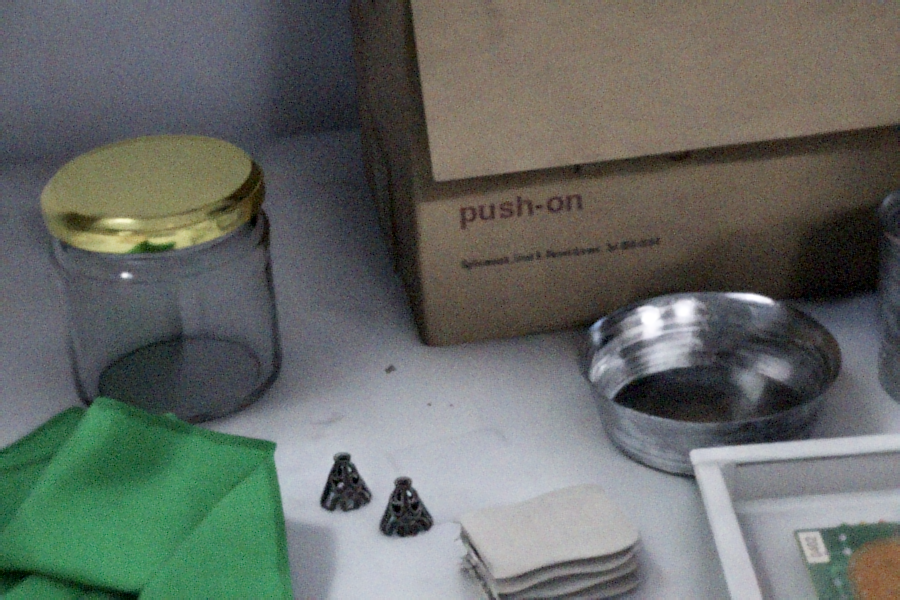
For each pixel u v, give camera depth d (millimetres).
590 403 777
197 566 646
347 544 703
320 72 1011
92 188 759
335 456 718
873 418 756
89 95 1002
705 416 760
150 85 1003
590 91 747
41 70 993
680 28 751
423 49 740
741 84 753
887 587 642
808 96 757
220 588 648
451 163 739
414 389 794
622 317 779
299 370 813
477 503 721
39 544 660
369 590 679
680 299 787
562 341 821
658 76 750
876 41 760
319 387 800
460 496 726
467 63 742
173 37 993
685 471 725
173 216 734
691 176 805
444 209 794
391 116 824
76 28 985
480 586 671
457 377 801
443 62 741
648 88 749
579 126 745
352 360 817
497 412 775
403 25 756
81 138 1012
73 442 673
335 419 778
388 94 823
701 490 678
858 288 845
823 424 754
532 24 745
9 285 894
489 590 667
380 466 746
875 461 696
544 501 681
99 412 674
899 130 813
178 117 1013
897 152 818
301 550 702
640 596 667
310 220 935
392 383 799
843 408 764
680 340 790
